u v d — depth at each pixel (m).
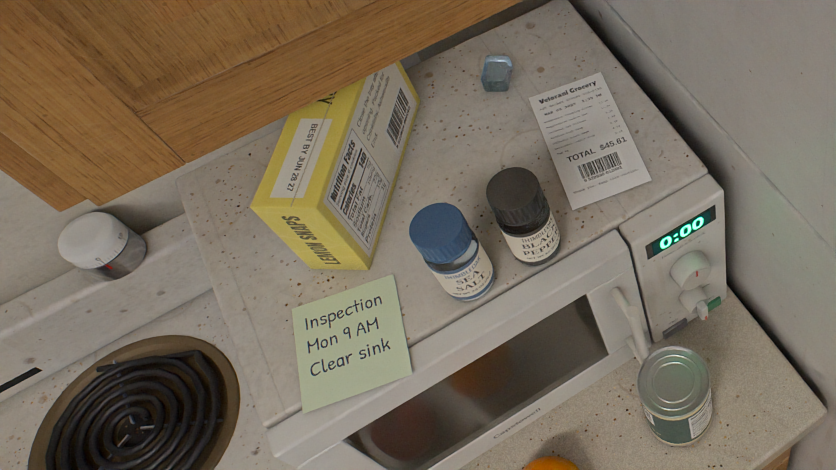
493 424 0.842
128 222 0.942
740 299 1.027
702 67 0.724
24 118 0.455
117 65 0.474
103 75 0.467
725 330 0.955
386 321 0.693
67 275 0.907
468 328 0.691
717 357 0.937
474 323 0.693
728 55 0.661
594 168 0.774
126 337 0.977
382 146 0.745
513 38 0.876
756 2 0.571
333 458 0.691
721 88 0.711
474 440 0.835
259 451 0.895
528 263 0.708
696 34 0.696
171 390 0.925
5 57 0.428
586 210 0.751
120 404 0.918
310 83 0.553
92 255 0.858
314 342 0.685
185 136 0.524
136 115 0.495
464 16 0.592
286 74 0.537
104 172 0.508
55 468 0.882
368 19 0.545
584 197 0.756
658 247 0.761
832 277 0.719
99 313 0.927
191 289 0.984
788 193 0.705
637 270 0.778
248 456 0.892
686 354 0.829
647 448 0.882
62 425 0.908
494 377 0.776
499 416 0.846
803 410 0.899
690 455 0.876
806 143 0.621
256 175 0.786
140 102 0.491
